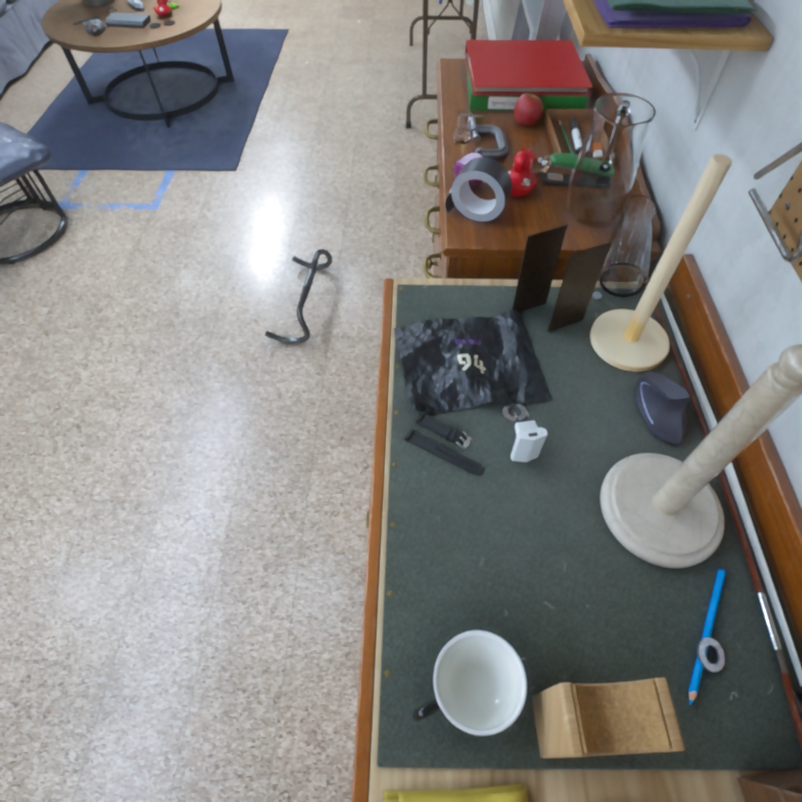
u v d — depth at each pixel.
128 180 2.628
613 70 1.346
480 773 0.568
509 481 0.760
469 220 1.090
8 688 1.357
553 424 0.815
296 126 2.923
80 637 1.430
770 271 0.739
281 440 1.786
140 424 1.818
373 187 2.602
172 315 2.108
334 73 3.281
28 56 3.279
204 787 1.244
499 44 1.420
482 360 0.875
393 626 0.648
